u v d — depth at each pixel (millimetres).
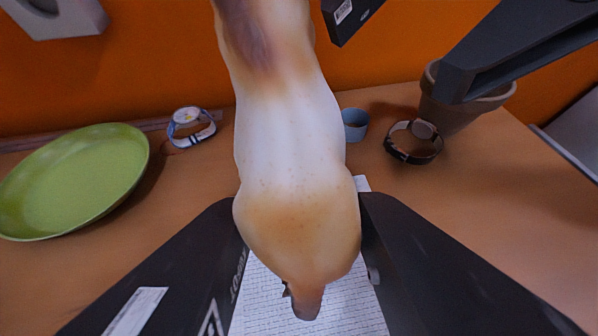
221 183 324
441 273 59
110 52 335
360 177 320
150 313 53
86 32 275
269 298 232
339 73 433
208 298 57
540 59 90
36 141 391
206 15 317
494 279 57
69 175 336
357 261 251
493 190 299
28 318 231
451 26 394
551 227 266
